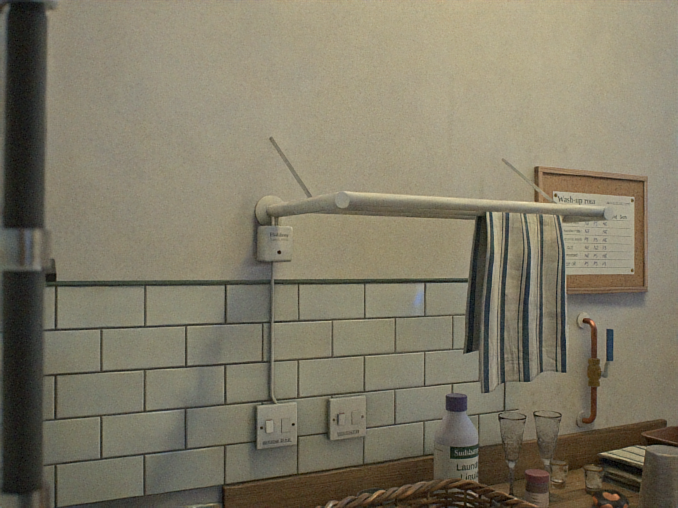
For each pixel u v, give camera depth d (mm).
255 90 1357
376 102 1481
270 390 1350
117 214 1236
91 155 1216
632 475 1542
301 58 1402
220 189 1324
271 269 1351
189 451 1283
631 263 1816
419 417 1516
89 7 1215
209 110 1314
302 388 1389
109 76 1231
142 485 1244
